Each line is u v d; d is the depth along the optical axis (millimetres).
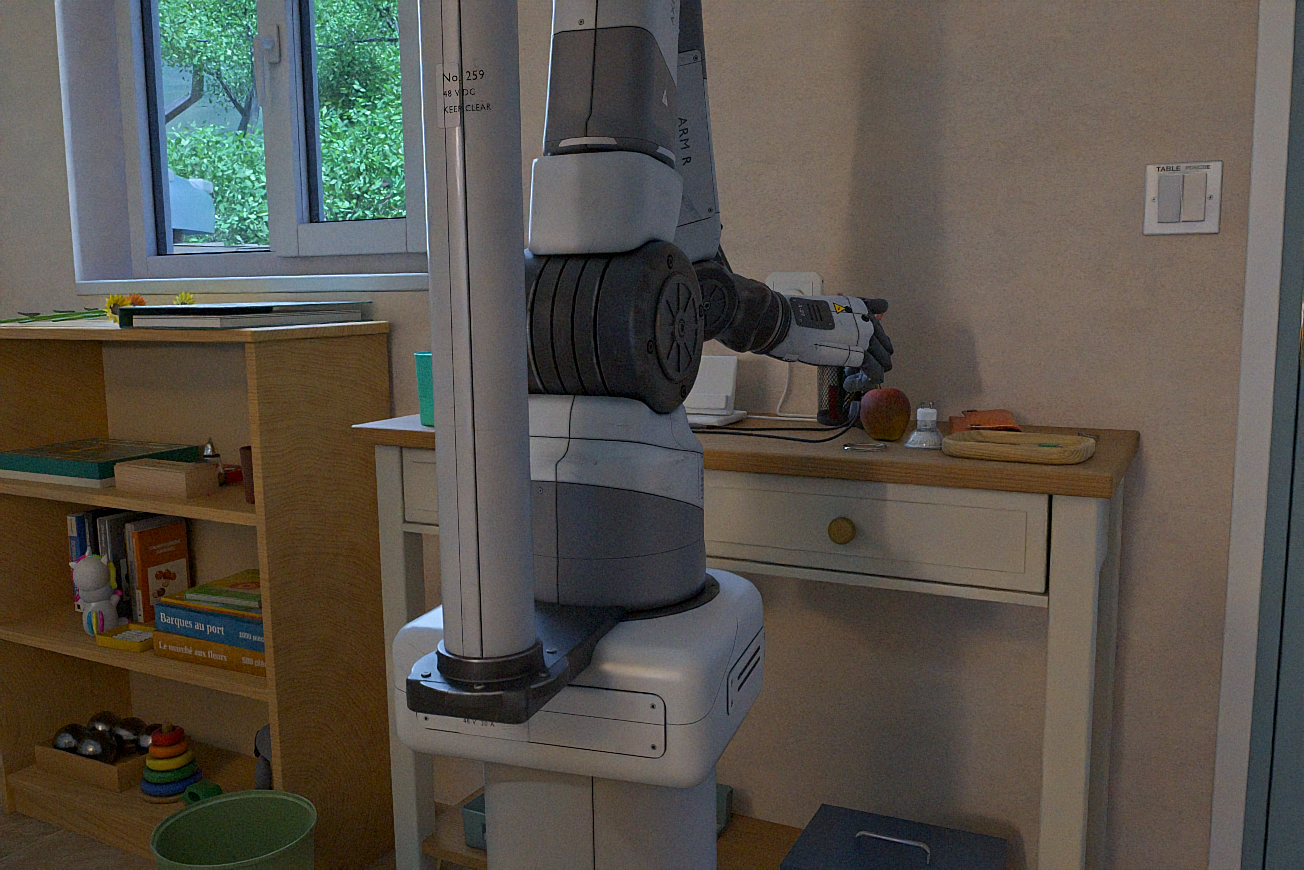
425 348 1899
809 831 1463
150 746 2026
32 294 2390
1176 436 1365
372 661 1924
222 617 1830
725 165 1599
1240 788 1370
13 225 2391
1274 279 1283
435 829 1652
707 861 782
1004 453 1155
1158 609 1400
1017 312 1435
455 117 565
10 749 2135
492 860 782
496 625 604
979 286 1454
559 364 742
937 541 1192
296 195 2123
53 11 2242
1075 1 1355
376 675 1936
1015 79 1399
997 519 1159
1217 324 1328
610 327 717
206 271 2289
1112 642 1375
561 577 742
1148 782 1432
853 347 1020
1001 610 1494
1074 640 1140
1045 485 1105
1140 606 1410
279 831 1636
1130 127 1345
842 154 1517
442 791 2012
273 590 1714
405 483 1536
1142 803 1439
